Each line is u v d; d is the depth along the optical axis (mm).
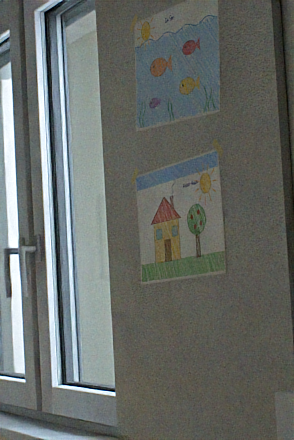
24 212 2627
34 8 2548
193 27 1719
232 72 1618
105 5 2017
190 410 1749
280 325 1514
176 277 1777
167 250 1808
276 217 1519
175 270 1781
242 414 1607
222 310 1654
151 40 1850
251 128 1574
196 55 1712
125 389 1964
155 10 1838
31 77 2572
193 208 1728
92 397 2280
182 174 1759
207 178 1687
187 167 1743
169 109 1793
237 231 1612
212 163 1672
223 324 1652
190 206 1736
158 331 1845
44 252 2513
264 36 1540
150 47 1853
